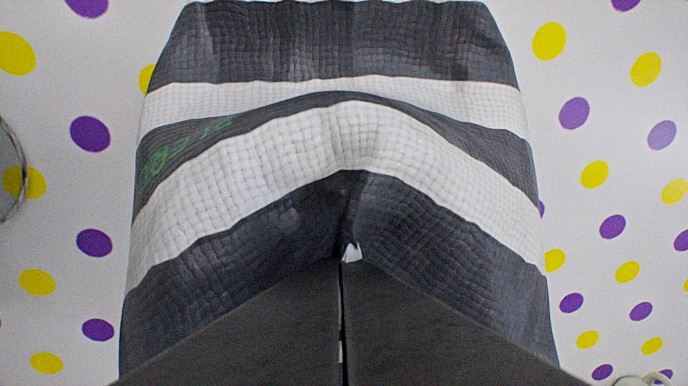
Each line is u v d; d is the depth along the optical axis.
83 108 0.146
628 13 0.157
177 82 0.121
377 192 0.092
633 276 0.217
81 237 0.168
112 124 0.150
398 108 0.094
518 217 0.109
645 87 0.171
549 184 0.185
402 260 0.104
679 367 0.257
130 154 0.156
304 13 0.122
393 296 0.060
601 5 0.154
